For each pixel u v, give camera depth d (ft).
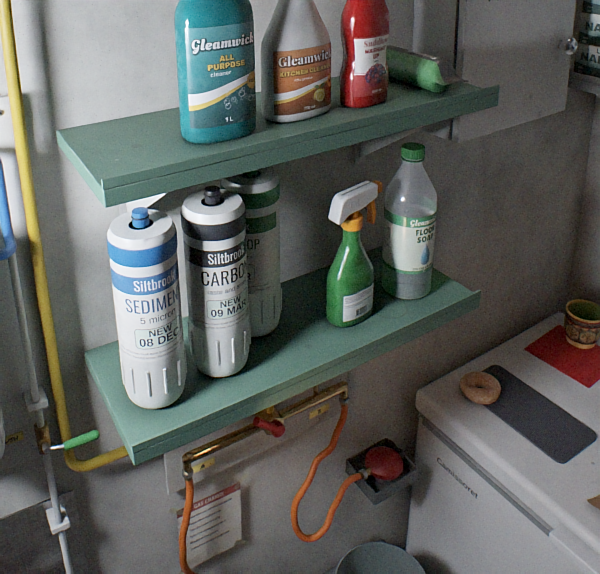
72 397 3.082
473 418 4.023
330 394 3.757
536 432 3.847
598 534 3.123
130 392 2.600
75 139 2.599
